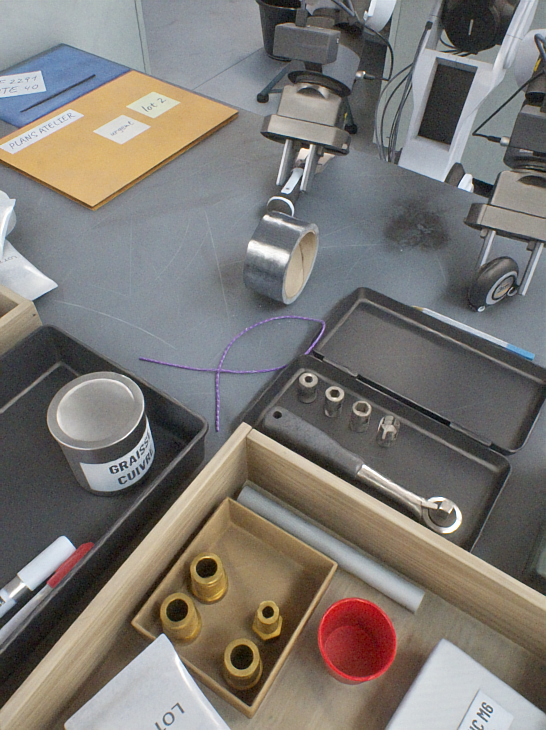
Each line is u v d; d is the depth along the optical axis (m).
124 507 0.530
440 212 0.816
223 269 0.736
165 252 0.755
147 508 0.502
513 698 0.406
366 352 0.648
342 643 0.455
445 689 0.409
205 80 2.884
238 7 3.465
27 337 0.586
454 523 0.504
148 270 0.733
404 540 0.452
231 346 0.656
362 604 0.436
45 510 0.527
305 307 0.696
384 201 0.831
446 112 1.210
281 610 0.469
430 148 1.204
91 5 1.166
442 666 0.418
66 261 0.741
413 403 0.588
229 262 0.744
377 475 0.534
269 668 0.442
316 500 0.493
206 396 0.612
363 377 0.608
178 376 0.628
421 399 0.608
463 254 0.761
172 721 0.365
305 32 0.673
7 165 0.873
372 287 0.719
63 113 0.956
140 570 0.426
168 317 0.683
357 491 0.459
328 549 0.488
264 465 0.506
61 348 0.614
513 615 0.433
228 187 0.847
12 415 0.591
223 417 0.596
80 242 0.765
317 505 0.498
